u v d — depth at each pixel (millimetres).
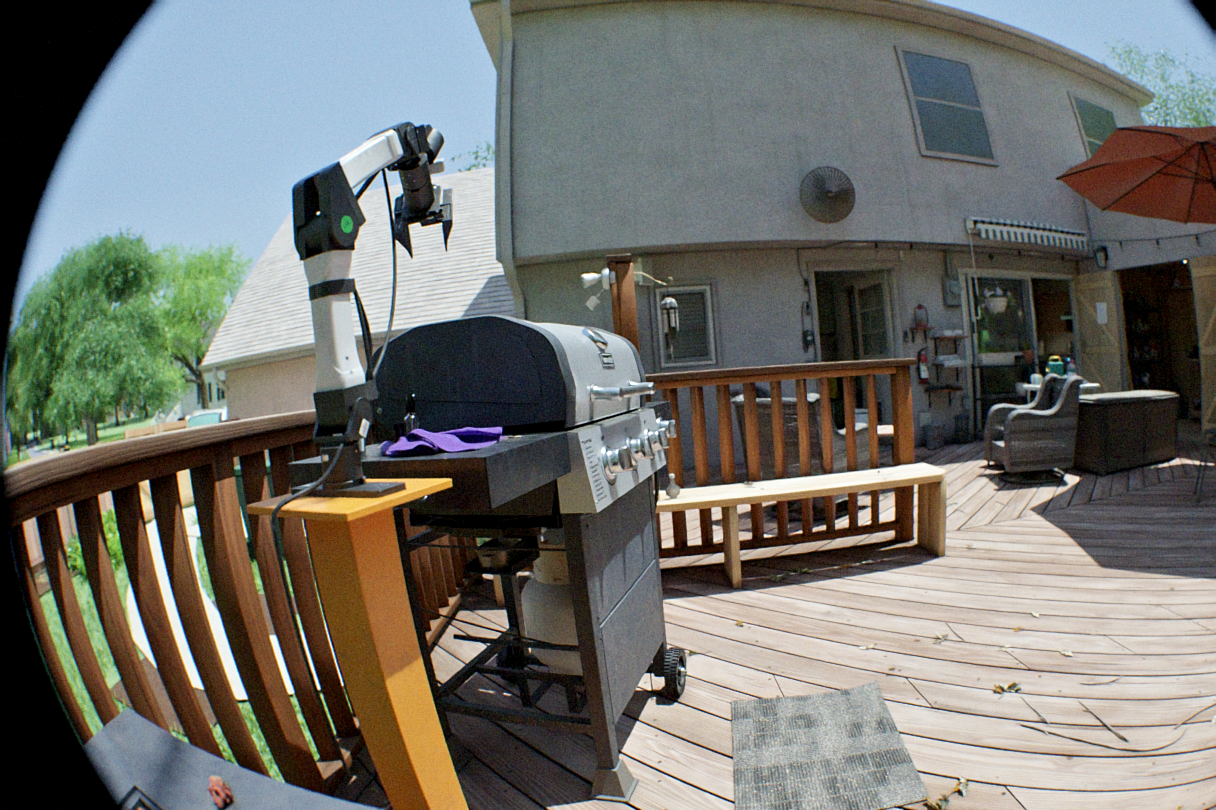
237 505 1055
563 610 1722
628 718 1753
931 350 6659
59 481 438
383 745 784
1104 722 1175
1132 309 6845
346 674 782
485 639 1390
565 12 5617
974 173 6094
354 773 1332
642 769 1467
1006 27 5559
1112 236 5799
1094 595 2045
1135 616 1730
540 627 1747
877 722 1552
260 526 1196
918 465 3168
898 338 6713
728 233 5971
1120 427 4038
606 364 1531
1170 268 6394
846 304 8735
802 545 3470
